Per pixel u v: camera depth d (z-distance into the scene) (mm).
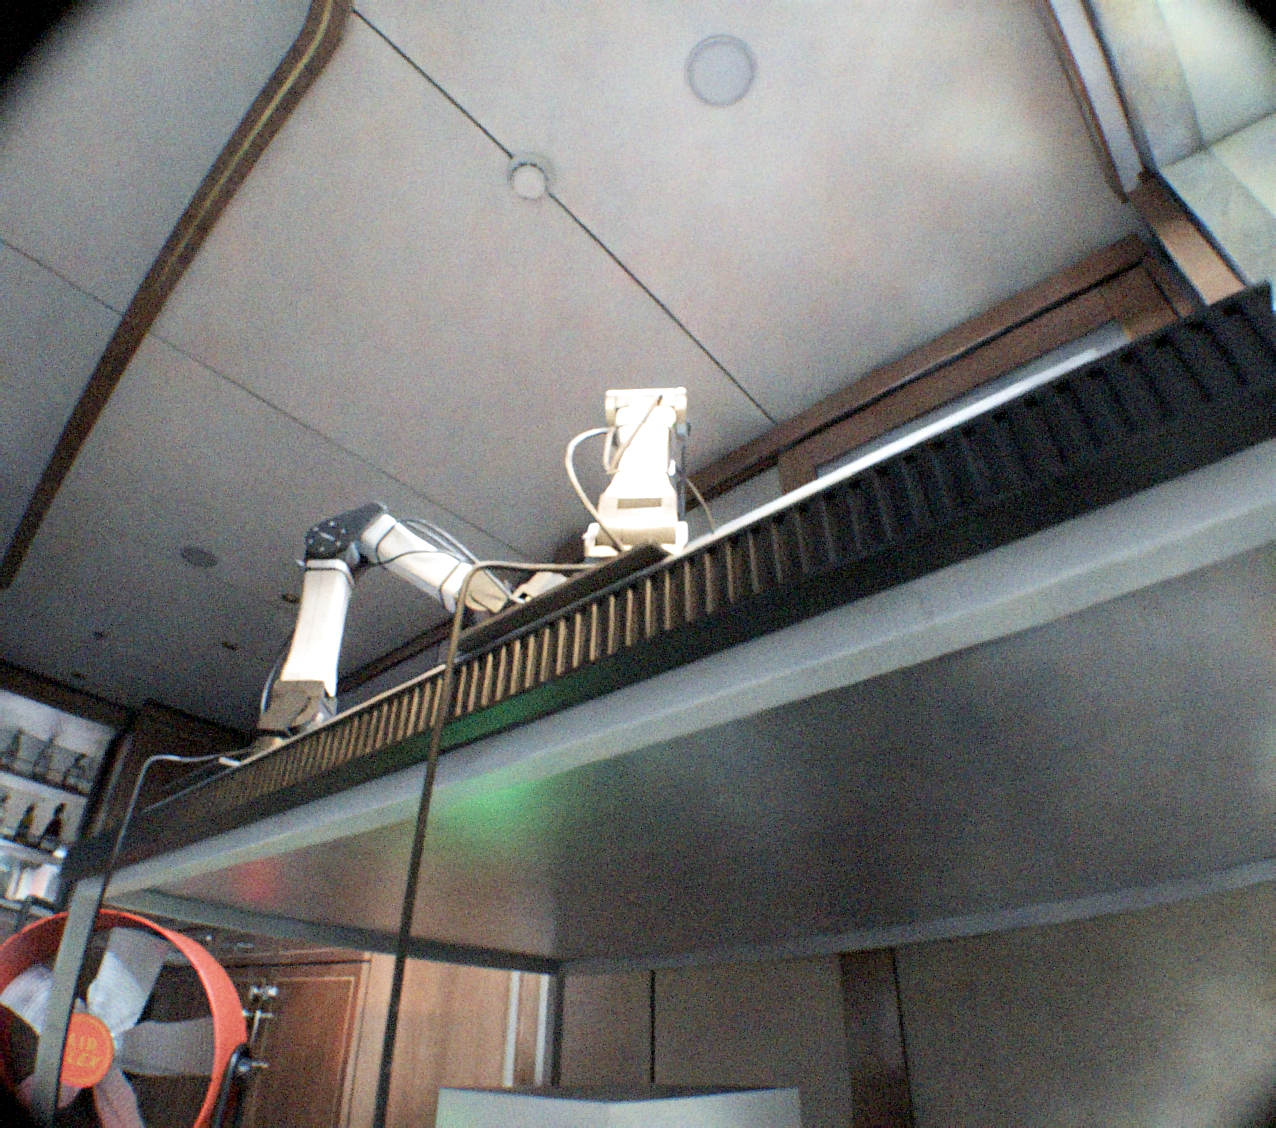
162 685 3708
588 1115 652
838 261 1711
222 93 1348
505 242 1671
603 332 1887
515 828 669
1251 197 1169
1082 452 242
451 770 474
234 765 756
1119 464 238
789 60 1335
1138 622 355
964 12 1241
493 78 1362
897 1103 1151
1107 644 374
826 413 1999
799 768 530
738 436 2201
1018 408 267
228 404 2076
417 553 1044
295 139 1445
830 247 1681
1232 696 435
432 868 820
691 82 1370
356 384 2026
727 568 331
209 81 1325
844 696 426
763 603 312
